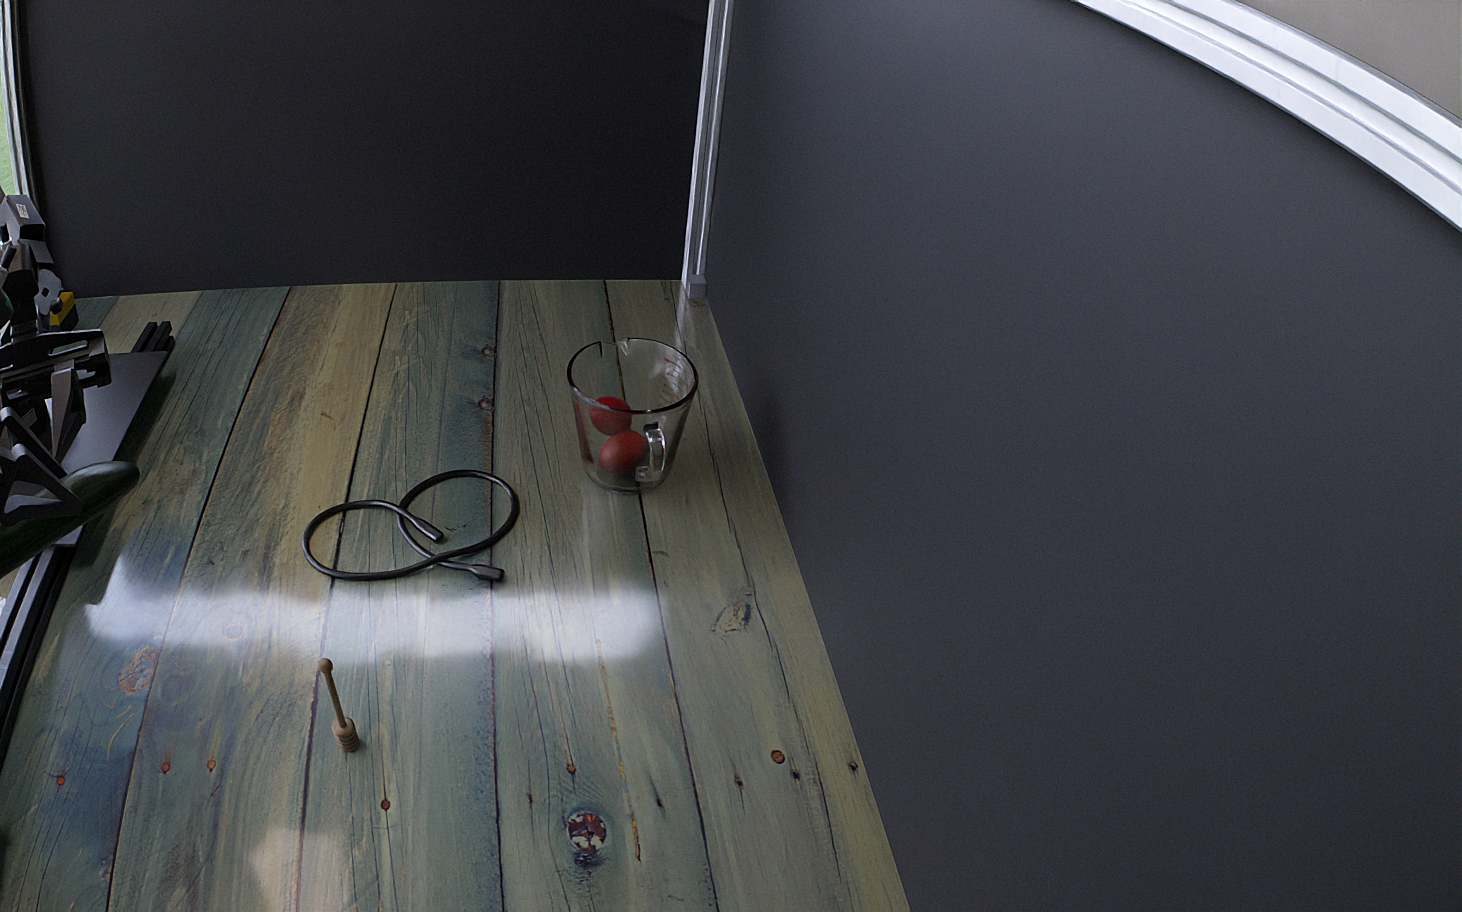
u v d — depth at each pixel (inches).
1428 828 7.94
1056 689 18.54
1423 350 8.98
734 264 48.64
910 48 25.35
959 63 22.37
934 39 23.70
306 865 24.49
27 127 43.00
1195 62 13.29
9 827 22.15
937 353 24.81
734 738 30.80
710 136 51.65
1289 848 10.78
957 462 23.71
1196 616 14.02
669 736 30.64
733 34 47.49
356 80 46.98
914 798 25.80
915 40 24.95
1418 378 9.10
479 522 38.41
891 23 26.56
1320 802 10.32
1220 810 12.70
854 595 31.45
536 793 28.16
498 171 51.76
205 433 41.09
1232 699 12.83
